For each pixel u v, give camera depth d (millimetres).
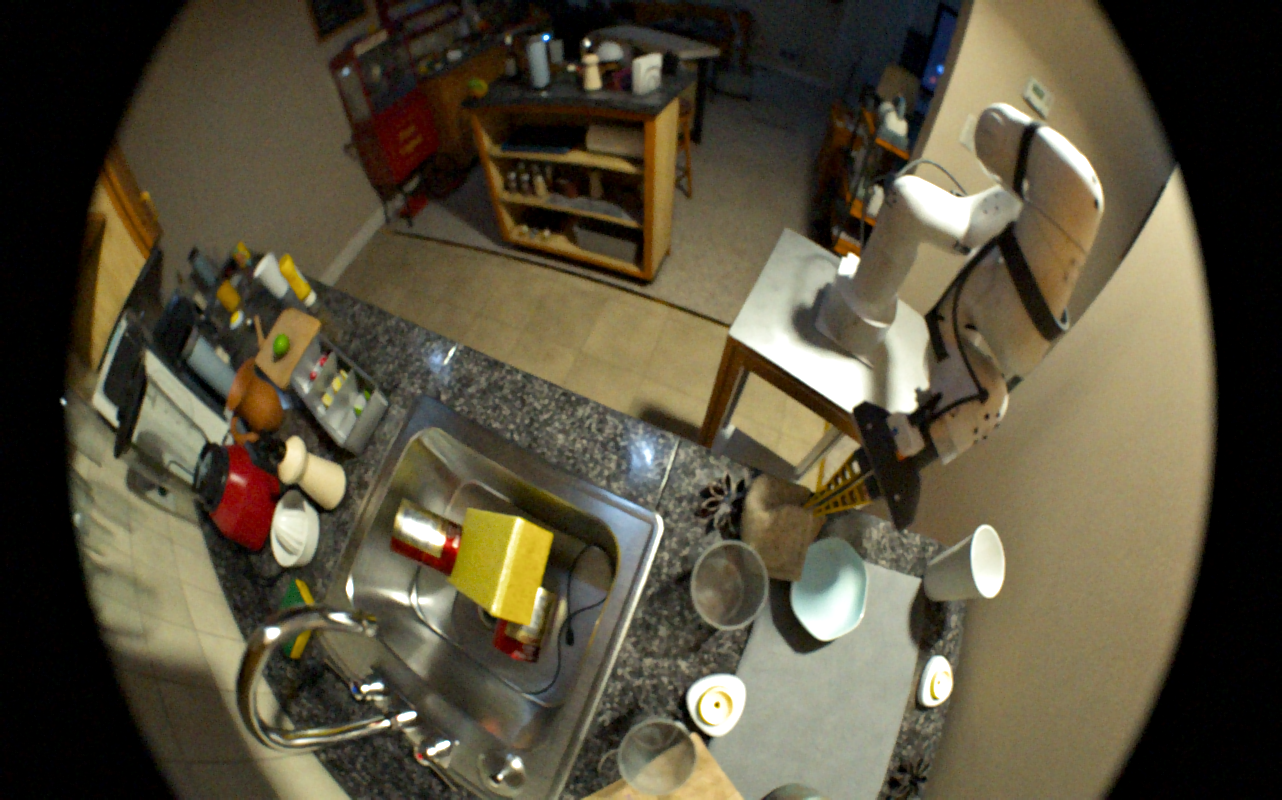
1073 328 246
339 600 381
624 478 483
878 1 2412
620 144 1311
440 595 555
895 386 521
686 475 485
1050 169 105
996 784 137
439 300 1876
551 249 1865
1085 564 159
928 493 626
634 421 519
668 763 321
